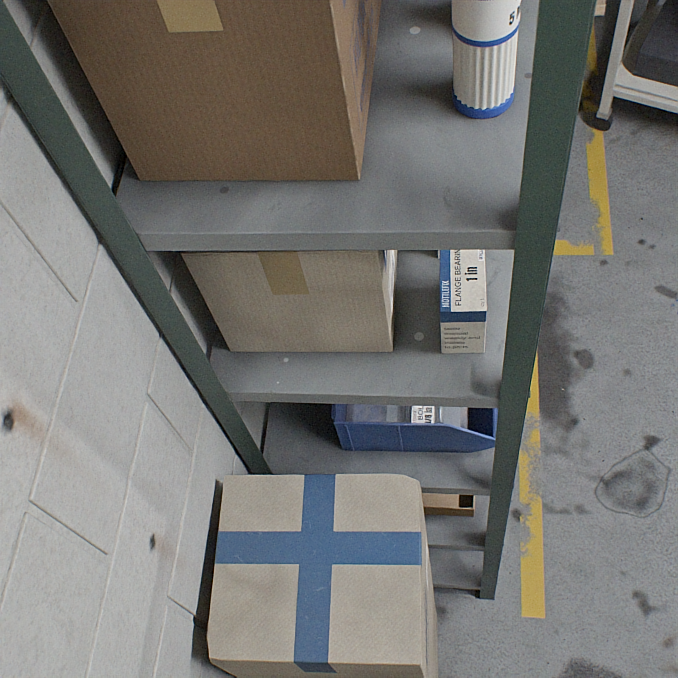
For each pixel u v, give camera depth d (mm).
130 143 830
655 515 2247
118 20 693
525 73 883
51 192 767
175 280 1096
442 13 945
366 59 859
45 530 766
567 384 2469
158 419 1042
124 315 935
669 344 2486
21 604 726
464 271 1086
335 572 1172
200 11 675
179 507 1124
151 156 845
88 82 837
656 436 2354
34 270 738
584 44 584
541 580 2205
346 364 1173
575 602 2167
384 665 1115
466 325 1088
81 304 838
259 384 1177
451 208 810
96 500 871
